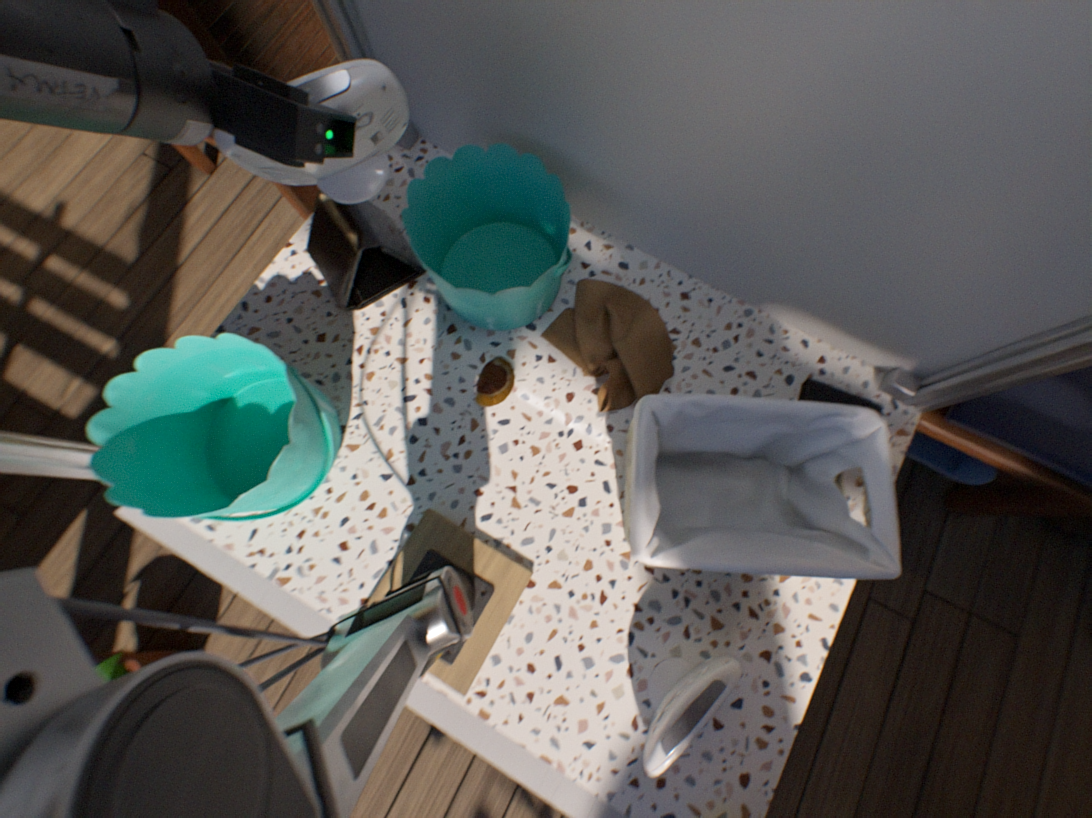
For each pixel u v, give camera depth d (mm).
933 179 352
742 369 580
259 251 1539
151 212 1570
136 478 454
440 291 547
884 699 1238
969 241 380
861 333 541
